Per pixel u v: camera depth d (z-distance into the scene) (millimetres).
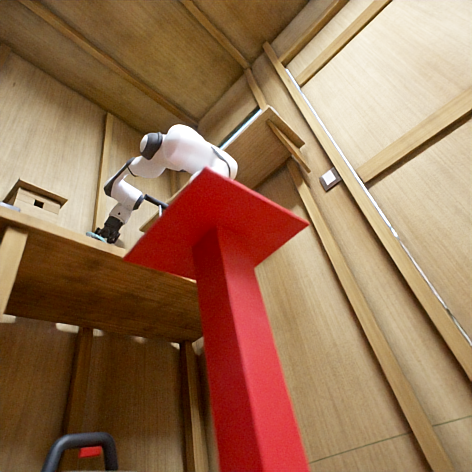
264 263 1578
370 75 1578
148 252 797
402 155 1279
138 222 1973
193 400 1428
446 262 1054
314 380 1196
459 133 1185
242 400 537
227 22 2177
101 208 1757
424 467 912
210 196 698
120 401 1293
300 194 1535
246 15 2174
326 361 1191
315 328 1268
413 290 1047
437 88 1312
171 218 725
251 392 533
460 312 981
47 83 2111
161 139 1234
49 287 1073
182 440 1392
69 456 1052
